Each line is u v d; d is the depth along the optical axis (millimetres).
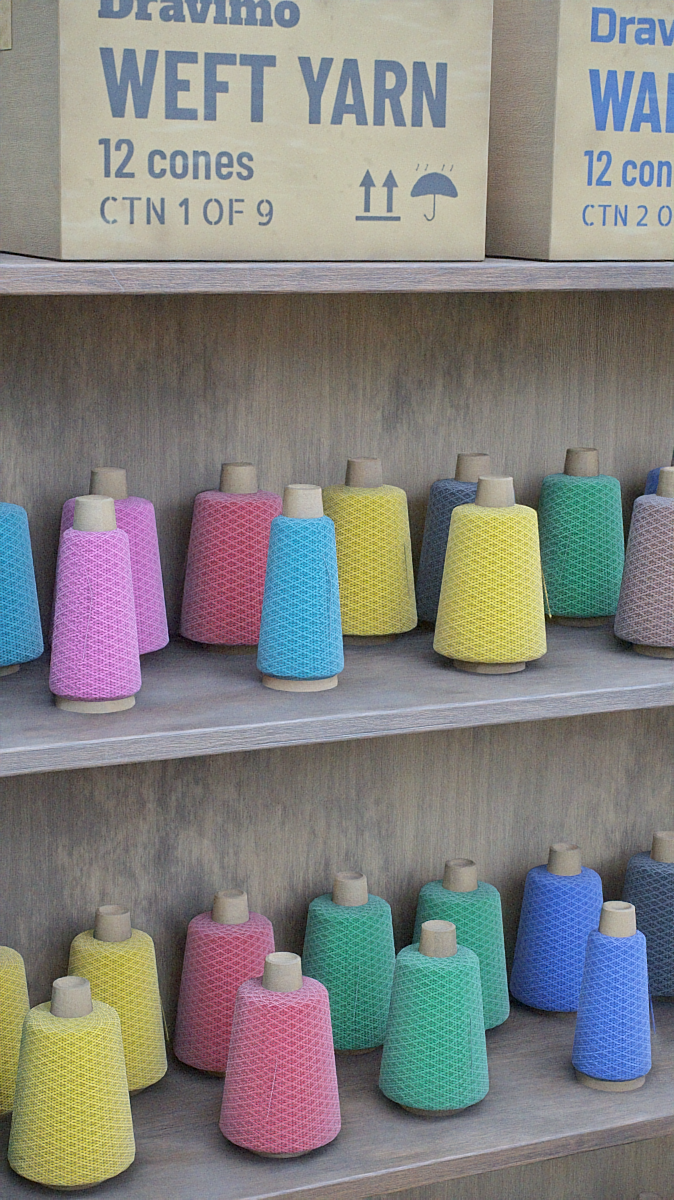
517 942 1946
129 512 1652
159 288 1422
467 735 1941
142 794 1813
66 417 1721
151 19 1406
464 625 1664
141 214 1428
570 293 1900
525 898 1932
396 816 1925
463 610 1664
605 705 1639
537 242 1570
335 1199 1618
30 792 1769
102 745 1466
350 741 1890
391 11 1478
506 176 1599
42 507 1727
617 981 1765
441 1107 1709
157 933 1843
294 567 1593
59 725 1498
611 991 1767
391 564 1749
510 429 1900
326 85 1468
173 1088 1769
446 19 1497
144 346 1739
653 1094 1777
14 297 1685
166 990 1858
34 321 1695
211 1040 1771
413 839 1937
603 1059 1774
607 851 2032
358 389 1829
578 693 1627
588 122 1553
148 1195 1586
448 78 1506
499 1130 1705
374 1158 1652
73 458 1730
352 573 1743
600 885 1926
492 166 1615
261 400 1792
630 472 1963
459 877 1870
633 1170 2118
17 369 1697
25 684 1613
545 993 1916
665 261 1618
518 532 1655
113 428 1740
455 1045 1707
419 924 1879
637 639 1737
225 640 1702
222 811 1848
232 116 1443
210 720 1520
